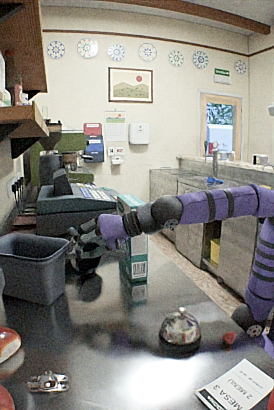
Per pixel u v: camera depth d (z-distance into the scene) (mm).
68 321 552
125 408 341
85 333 515
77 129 2125
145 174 3896
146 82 3571
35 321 544
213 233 2590
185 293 665
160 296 655
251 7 2901
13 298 628
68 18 3051
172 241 3452
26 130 813
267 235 663
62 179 1073
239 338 484
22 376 389
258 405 326
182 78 3727
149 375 407
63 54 3137
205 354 450
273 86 3582
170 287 697
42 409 329
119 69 3413
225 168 2903
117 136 3635
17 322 535
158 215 579
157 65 3571
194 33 3612
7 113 456
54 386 364
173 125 3855
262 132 3972
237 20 3196
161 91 3680
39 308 594
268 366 402
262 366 404
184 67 3696
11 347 430
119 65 3415
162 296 655
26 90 1408
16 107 459
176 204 579
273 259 654
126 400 356
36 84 1285
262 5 2799
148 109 3686
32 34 651
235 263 2071
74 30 3102
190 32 3590
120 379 398
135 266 716
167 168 3981
